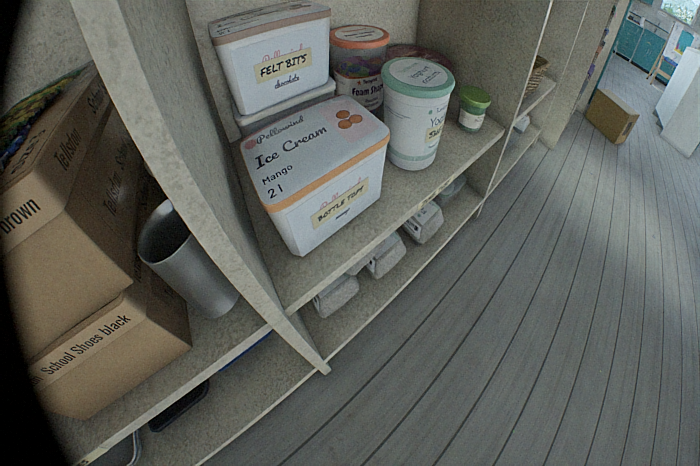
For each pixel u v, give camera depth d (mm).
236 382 317
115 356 116
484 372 456
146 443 202
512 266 642
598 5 690
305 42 301
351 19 491
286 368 354
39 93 92
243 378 325
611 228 767
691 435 282
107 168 130
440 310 548
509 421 387
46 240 63
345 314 437
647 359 439
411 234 534
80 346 86
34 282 57
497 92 531
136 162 191
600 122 1324
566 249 691
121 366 122
